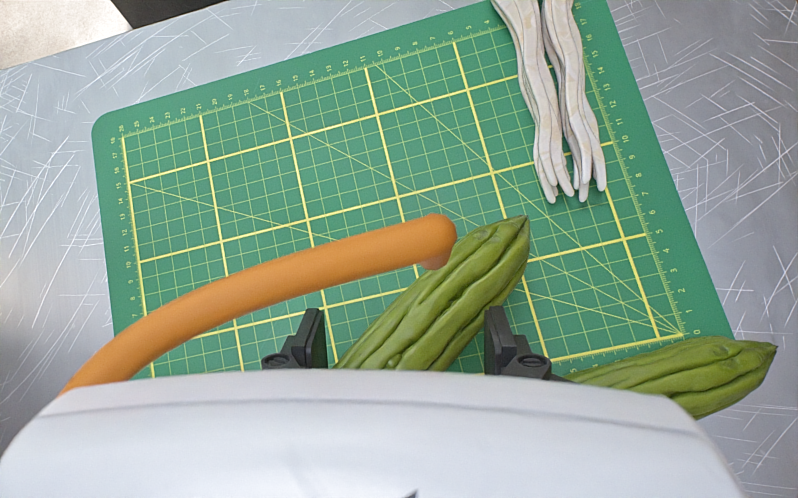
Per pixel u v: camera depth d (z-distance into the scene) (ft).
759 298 0.987
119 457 0.181
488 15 1.182
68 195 1.294
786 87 1.050
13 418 1.206
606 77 1.109
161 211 1.233
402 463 0.165
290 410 0.184
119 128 1.297
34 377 1.217
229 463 0.173
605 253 1.042
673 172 1.056
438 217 0.285
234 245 1.184
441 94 1.166
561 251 1.057
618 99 1.095
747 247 1.007
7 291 1.273
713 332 0.983
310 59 1.240
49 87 1.366
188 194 1.229
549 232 1.069
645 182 1.055
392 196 1.141
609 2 1.146
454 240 0.285
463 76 1.165
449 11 1.201
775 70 1.060
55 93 1.359
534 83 1.045
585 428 0.171
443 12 1.211
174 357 1.159
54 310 1.241
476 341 1.053
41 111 1.356
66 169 1.309
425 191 1.130
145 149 1.272
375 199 1.147
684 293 1.004
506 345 0.732
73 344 1.215
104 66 1.348
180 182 1.239
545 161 1.017
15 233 1.300
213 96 1.267
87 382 0.292
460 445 0.167
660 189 1.047
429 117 1.161
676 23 1.112
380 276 1.112
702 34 1.098
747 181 1.029
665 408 0.183
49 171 1.317
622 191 1.059
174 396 0.201
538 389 0.190
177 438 0.182
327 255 0.280
